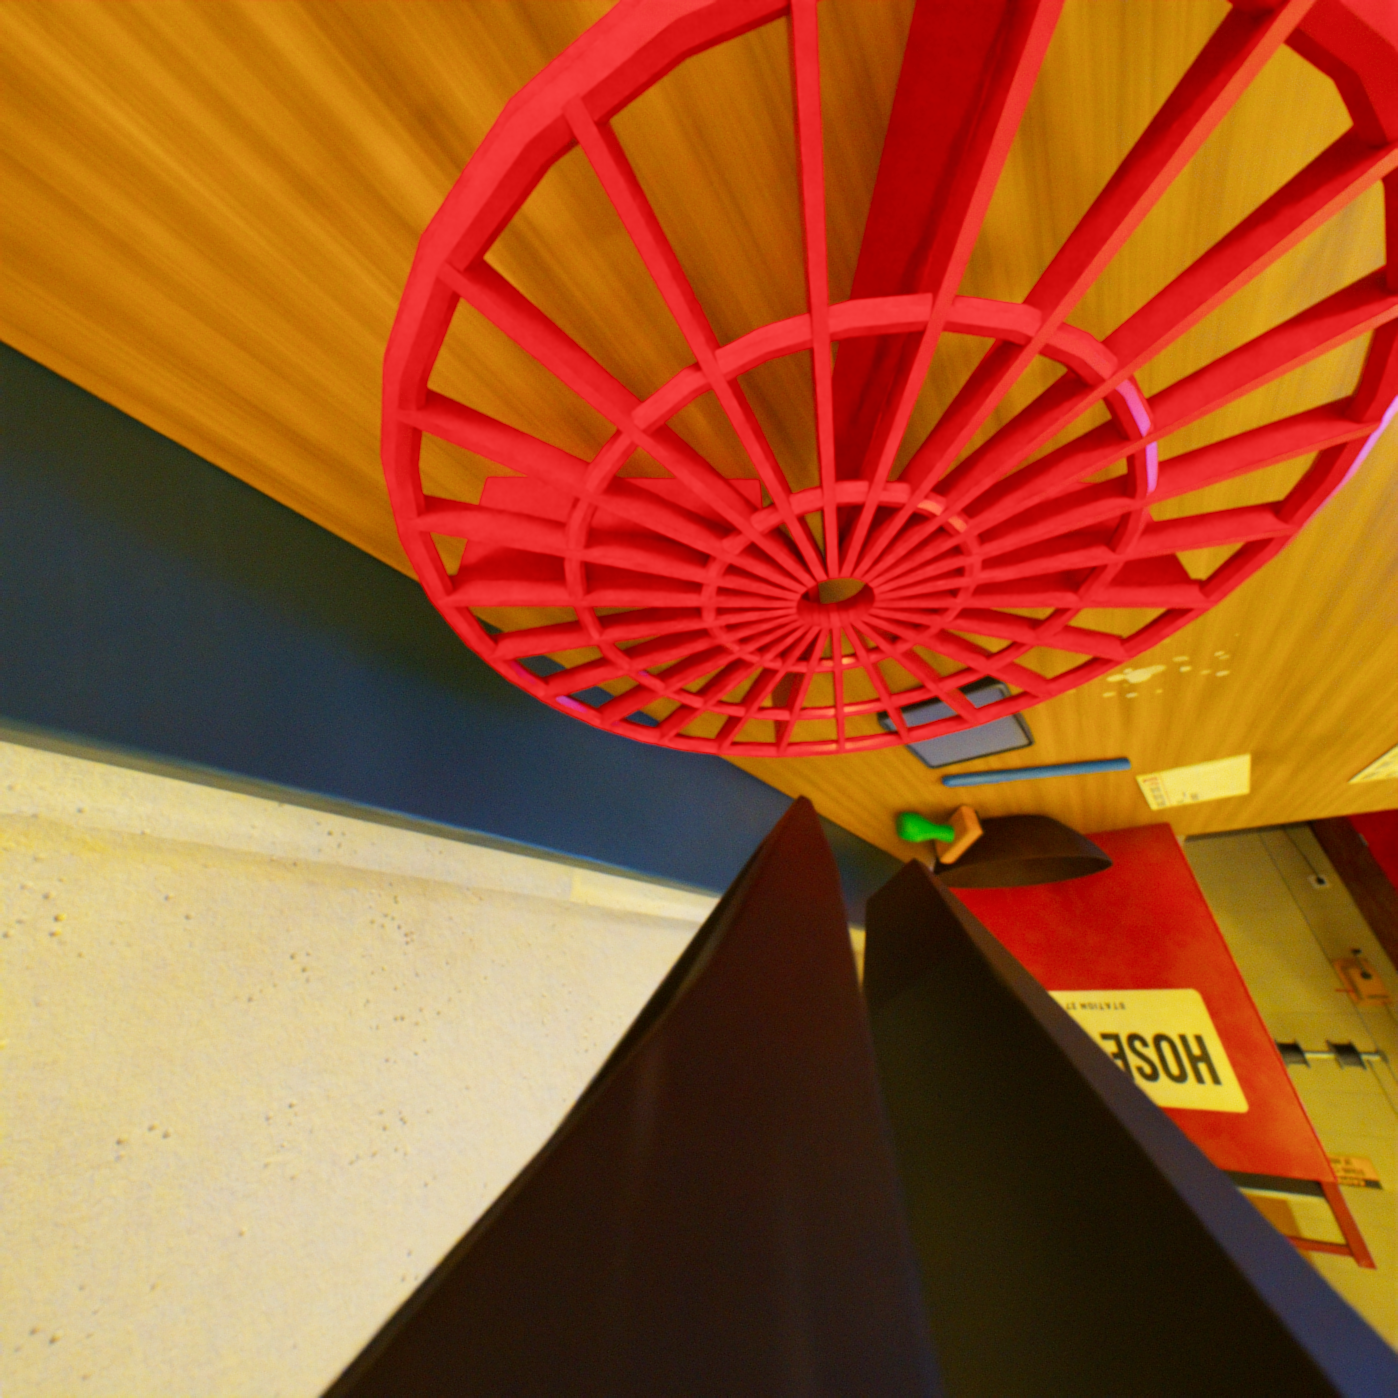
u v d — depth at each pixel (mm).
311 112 109
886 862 690
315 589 198
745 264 133
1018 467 187
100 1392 123
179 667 158
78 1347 122
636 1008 291
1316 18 66
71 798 147
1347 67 70
